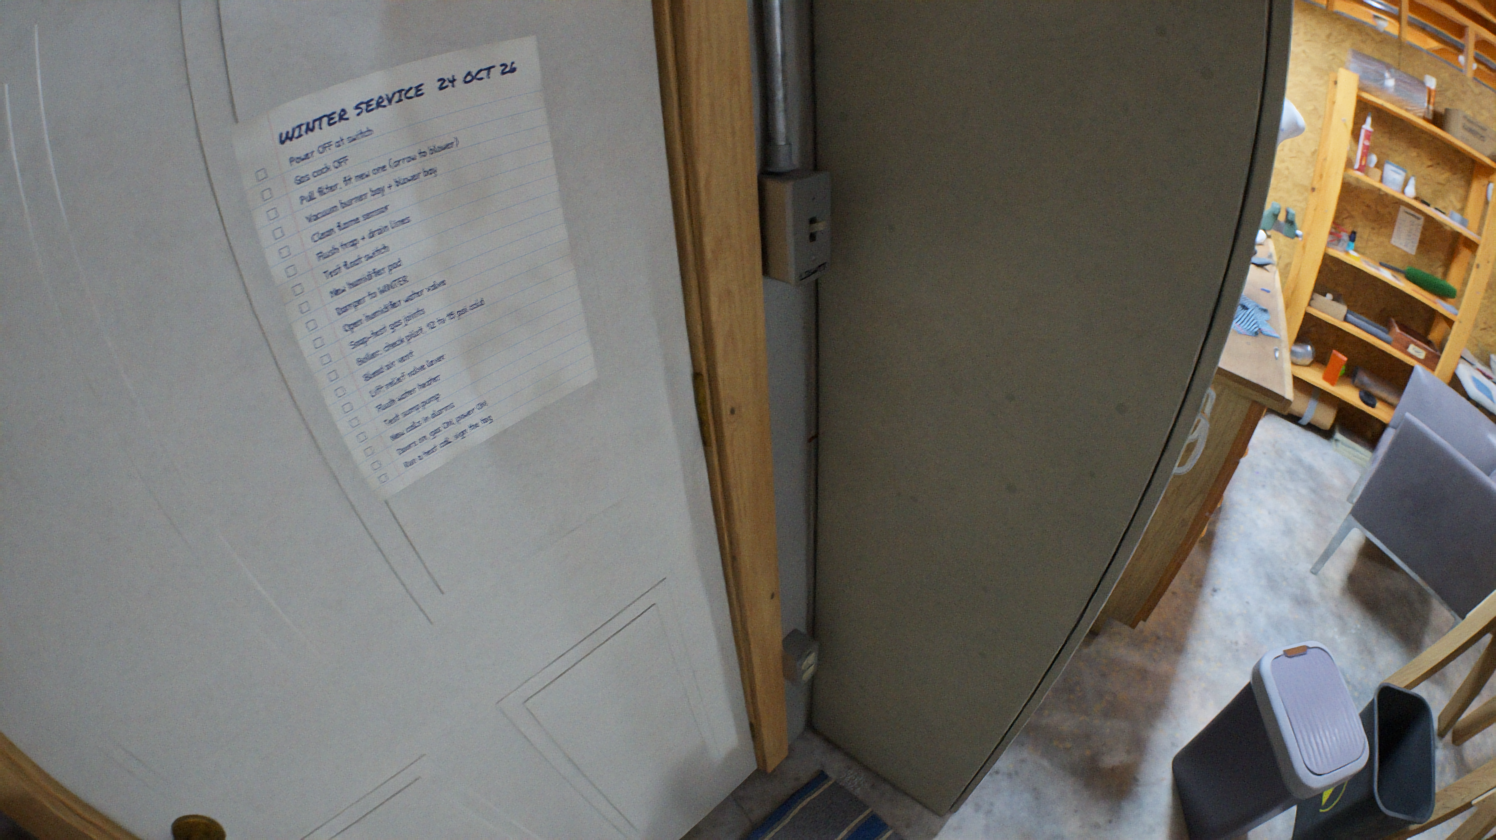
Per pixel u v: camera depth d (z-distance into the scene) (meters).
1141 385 0.426
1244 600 1.434
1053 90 0.360
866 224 0.552
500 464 0.438
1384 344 1.567
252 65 0.188
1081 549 0.546
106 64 0.112
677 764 0.896
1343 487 1.748
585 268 0.432
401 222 0.306
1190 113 0.295
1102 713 1.247
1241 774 0.800
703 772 0.993
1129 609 1.318
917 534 0.721
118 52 0.115
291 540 0.318
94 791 0.169
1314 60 1.418
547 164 0.367
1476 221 1.039
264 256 0.246
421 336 0.348
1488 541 0.730
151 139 0.159
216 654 0.276
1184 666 1.303
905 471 0.683
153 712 0.229
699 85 0.405
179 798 0.247
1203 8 0.245
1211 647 1.331
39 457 0.143
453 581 0.439
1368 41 1.139
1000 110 0.399
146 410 0.210
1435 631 1.068
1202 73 0.272
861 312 0.614
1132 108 0.324
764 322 0.583
